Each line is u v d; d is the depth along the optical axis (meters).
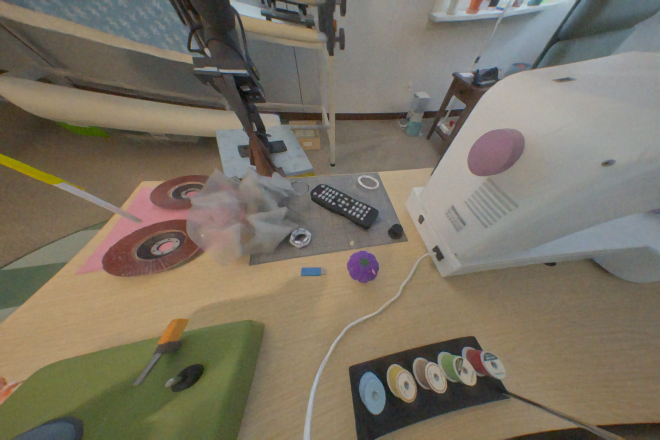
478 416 0.276
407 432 0.258
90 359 0.231
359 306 0.336
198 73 0.390
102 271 0.348
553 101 0.205
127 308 0.317
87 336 0.299
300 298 0.335
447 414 0.272
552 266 0.429
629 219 0.426
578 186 0.185
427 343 0.313
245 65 0.396
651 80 0.209
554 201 0.199
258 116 0.641
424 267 0.396
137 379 0.205
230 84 0.400
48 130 1.629
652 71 0.223
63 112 1.249
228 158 0.704
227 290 0.336
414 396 0.235
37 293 0.329
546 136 0.200
